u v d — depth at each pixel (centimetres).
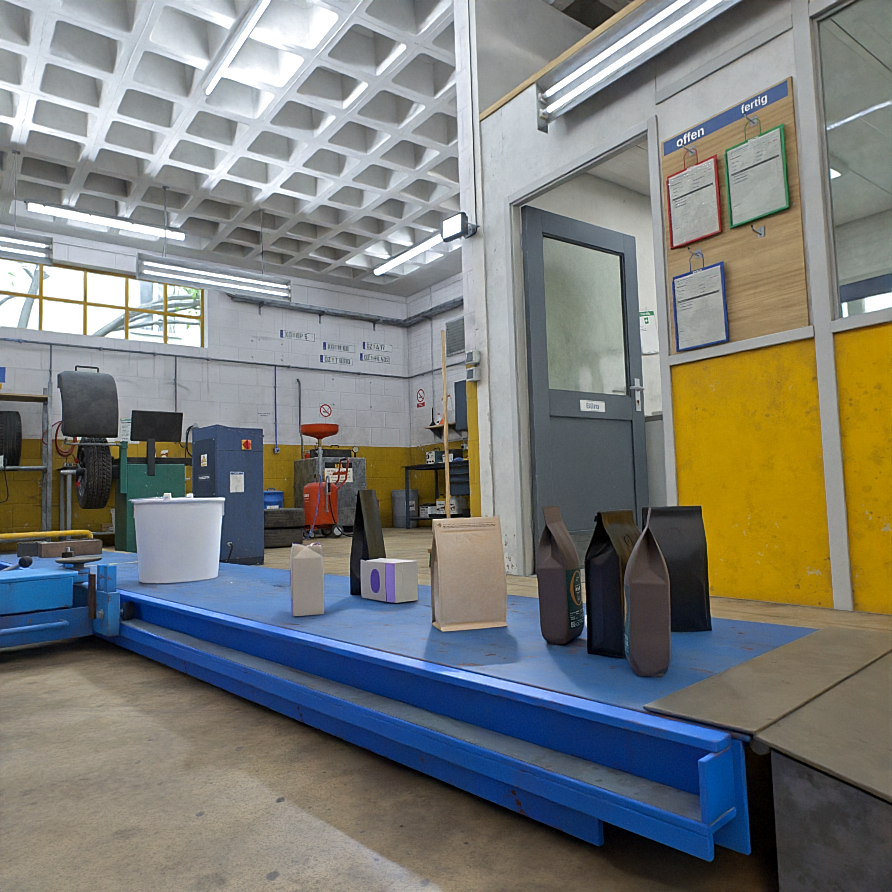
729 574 268.1
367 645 122.2
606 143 320.6
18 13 463.7
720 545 271.4
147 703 149.5
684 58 289.2
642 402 420.4
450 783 99.0
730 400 269.2
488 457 384.9
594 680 94.8
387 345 1048.5
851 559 232.5
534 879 76.5
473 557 135.9
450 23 486.9
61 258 787.8
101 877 79.7
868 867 64.7
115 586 199.0
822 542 240.2
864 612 227.9
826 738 72.5
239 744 122.3
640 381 420.8
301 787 103.1
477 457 392.7
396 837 86.9
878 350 227.1
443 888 75.3
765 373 258.0
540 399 371.4
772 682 88.8
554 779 82.6
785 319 251.1
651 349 478.9
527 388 371.9
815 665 96.6
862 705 82.5
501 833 87.1
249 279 719.4
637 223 482.0
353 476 908.7
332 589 200.8
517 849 83.1
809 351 245.1
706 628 125.0
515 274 372.3
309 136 594.6
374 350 1033.9
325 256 895.2
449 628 133.1
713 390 275.2
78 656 199.3
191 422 862.1
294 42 472.7
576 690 90.3
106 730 132.3
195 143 638.6
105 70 497.2
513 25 421.3
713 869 77.3
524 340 374.2
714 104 277.3
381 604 169.3
